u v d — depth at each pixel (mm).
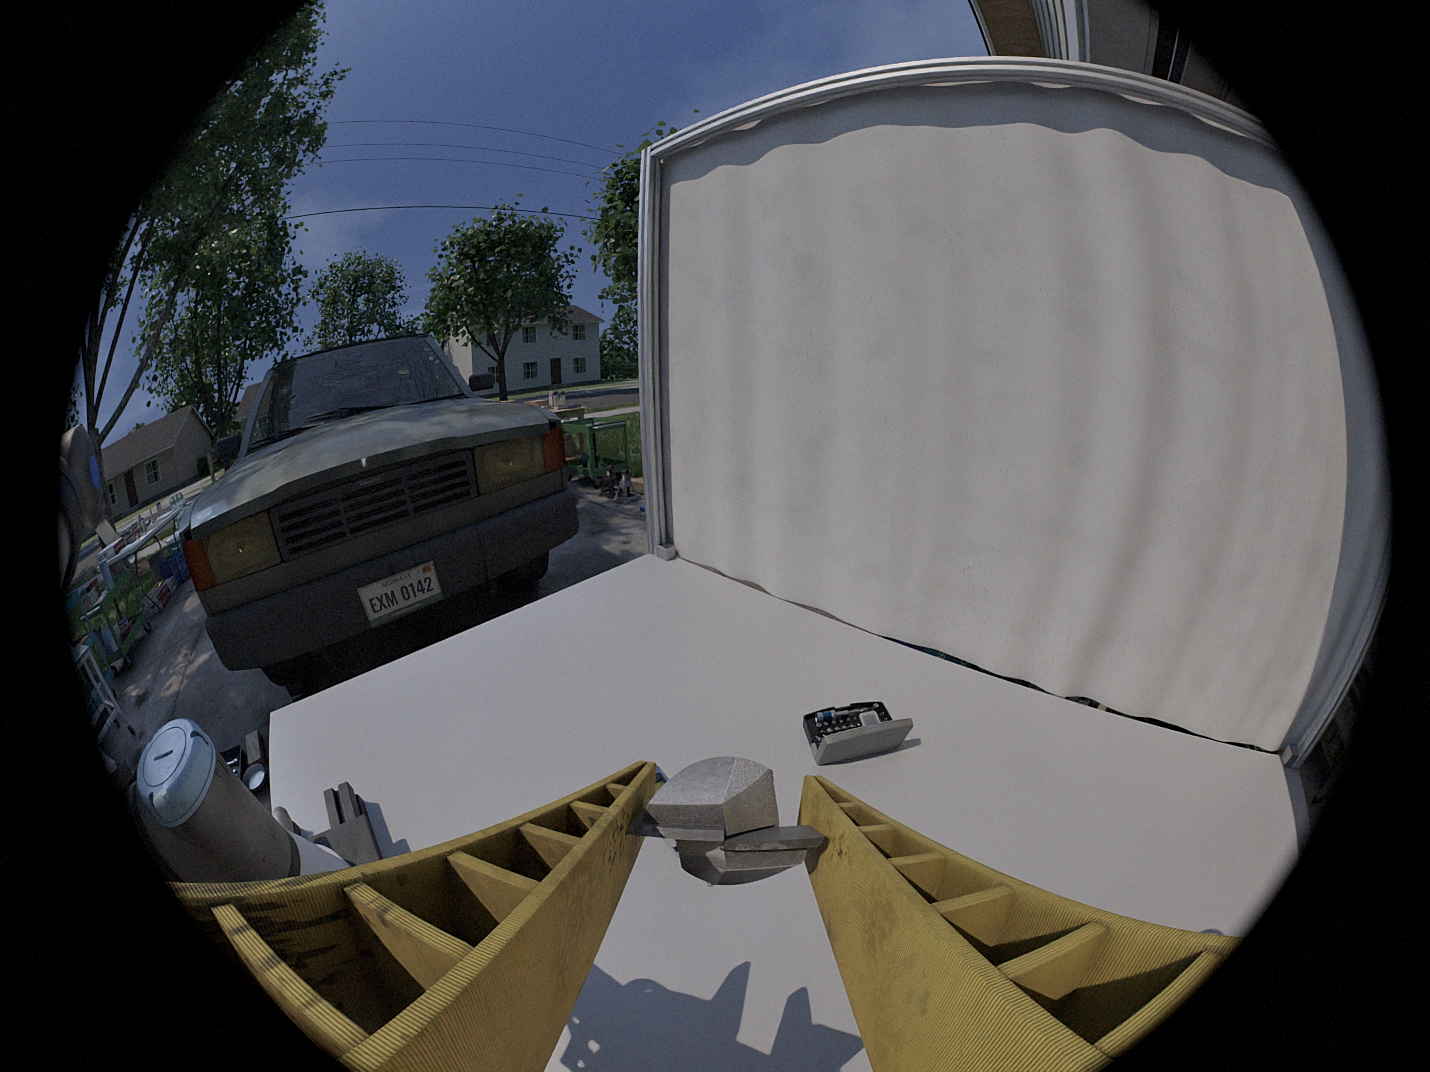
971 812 311
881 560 601
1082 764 319
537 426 1560
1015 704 447
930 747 410
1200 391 236
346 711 386
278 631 755
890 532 580
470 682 504
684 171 614
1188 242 177
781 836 55
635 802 60
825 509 655
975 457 480
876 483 577
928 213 402
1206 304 191
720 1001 160
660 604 733
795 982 174
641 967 187
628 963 190
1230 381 195
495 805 326
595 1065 87
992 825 288
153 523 1193
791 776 395
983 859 254
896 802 345
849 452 596
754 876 57
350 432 1111
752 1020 141
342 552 977
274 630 744
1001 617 496
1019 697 457
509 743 414
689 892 264
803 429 634
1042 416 399
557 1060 83
